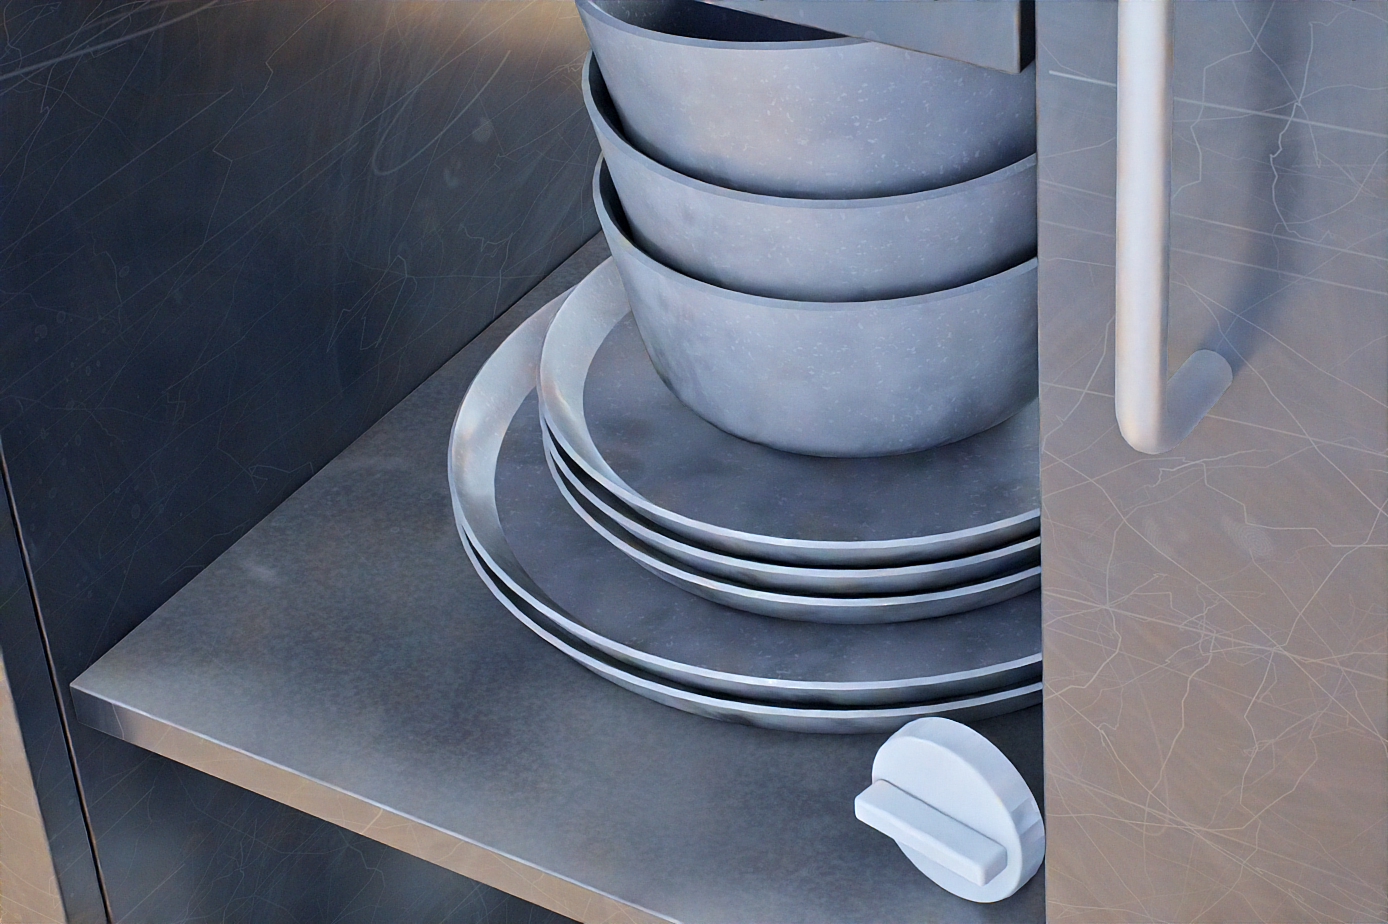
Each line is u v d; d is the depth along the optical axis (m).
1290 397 0.660
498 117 1.131
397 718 0.986
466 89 1.110
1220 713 0.718
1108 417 0.689
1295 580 0.685
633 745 0.968
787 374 0.938
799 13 0.676
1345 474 0.663
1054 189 0.665
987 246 0.918
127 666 1.016
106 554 1.010
